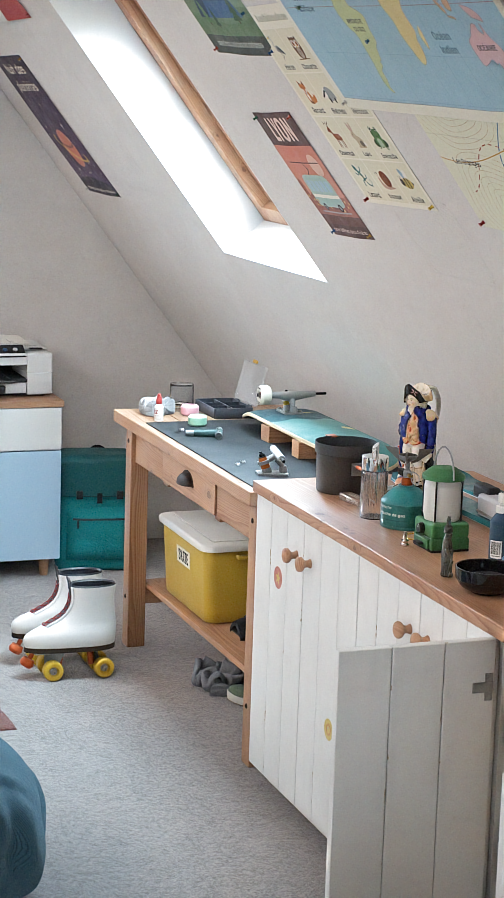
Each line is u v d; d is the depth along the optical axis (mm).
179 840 4455
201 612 5522
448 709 3537
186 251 6103
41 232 6967
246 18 4048
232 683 5509
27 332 7017
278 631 4605
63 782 4792
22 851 3972
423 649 3495
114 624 5635
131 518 5854
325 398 5881
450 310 4255
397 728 3506
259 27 4021
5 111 6843
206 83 4634
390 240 4271
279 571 4584
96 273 7065
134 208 6317
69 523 6761
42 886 4181
